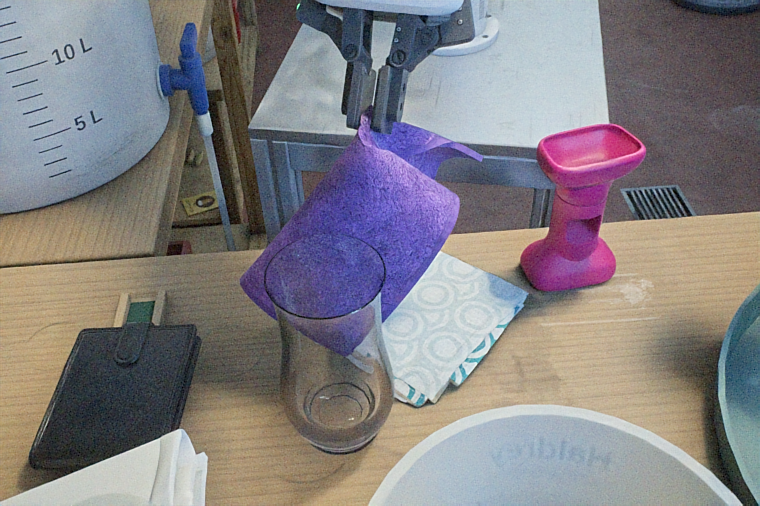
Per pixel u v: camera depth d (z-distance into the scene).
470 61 0.877
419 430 0.537
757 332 0.585
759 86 2.556
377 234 0.487
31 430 0.548
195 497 0.428
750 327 0.589
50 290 0.654
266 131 0.792
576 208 0.580
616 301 0.622
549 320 0.609
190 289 0.649
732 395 0.542
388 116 0.468
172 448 0.427
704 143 2.325
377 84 0.459
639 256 0.660
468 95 0.822
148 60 0.766
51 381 0.581
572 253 0.611
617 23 2.928
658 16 2.960
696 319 0.604
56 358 0.598
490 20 0.930
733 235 0.676
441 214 0.488
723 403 0.504
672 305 0.616
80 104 0.696
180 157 0.833
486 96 0.820
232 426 0.545
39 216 0.730
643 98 2.526
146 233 0.706
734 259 0.653
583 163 0.579
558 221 0.600
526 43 0.905
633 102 2.510
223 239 1.858
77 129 0.706
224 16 1.484
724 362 0.529
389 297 0.518
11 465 0.527
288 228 0.511
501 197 2.165
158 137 0.812
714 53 2.731
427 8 0.443
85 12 0.658
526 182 0.782
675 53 2.741
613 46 2.795
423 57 0.468
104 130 0.730
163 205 0.740
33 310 0.637
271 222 0.879
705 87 2.563
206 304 0.636
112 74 0.712
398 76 0.463
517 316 0.613
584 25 0.933
